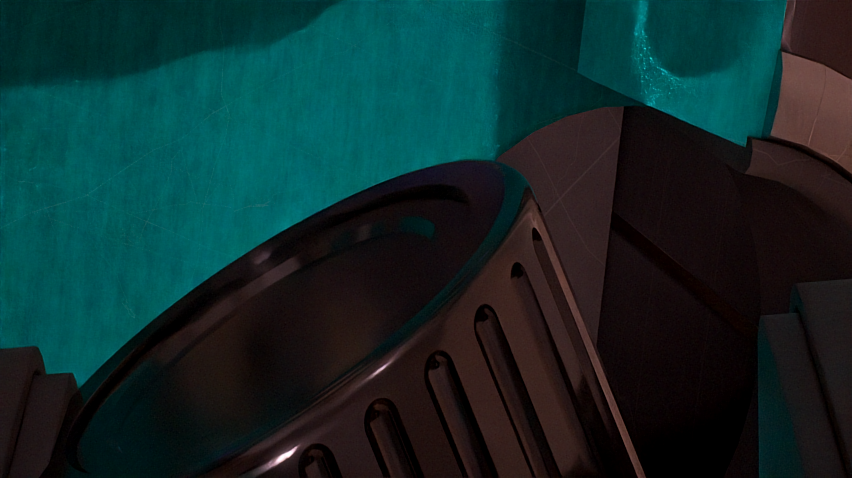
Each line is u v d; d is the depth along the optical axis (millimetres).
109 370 139
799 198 511
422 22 493
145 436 129
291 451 116
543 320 124
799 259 542
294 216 492
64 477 127
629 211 655
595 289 666
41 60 465
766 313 567
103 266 479
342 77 489
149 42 473
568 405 125
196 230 485
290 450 116
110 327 483
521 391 122
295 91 486
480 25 498
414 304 121
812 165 484
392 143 496
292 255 141
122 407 134
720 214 609
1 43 462
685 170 626
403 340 118
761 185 538
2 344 475
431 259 127
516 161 650
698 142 497
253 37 480
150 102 475
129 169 477
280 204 490
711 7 470
